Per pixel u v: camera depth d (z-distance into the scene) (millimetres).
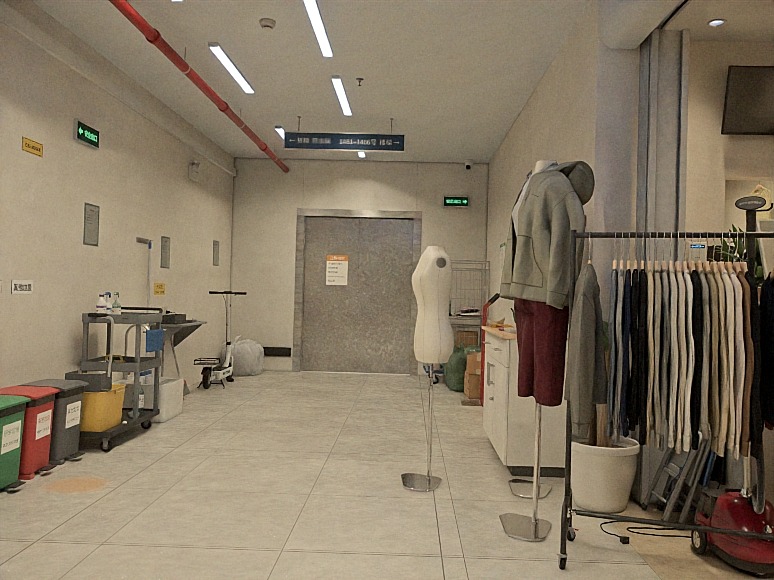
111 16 4586
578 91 4347
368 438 5220
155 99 6500
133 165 6029
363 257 9428
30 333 4457
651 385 2623
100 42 5084
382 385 8217
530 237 3213
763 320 2870
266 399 6933
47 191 4617
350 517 3383
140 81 6027
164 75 5836
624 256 3902
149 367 5172
